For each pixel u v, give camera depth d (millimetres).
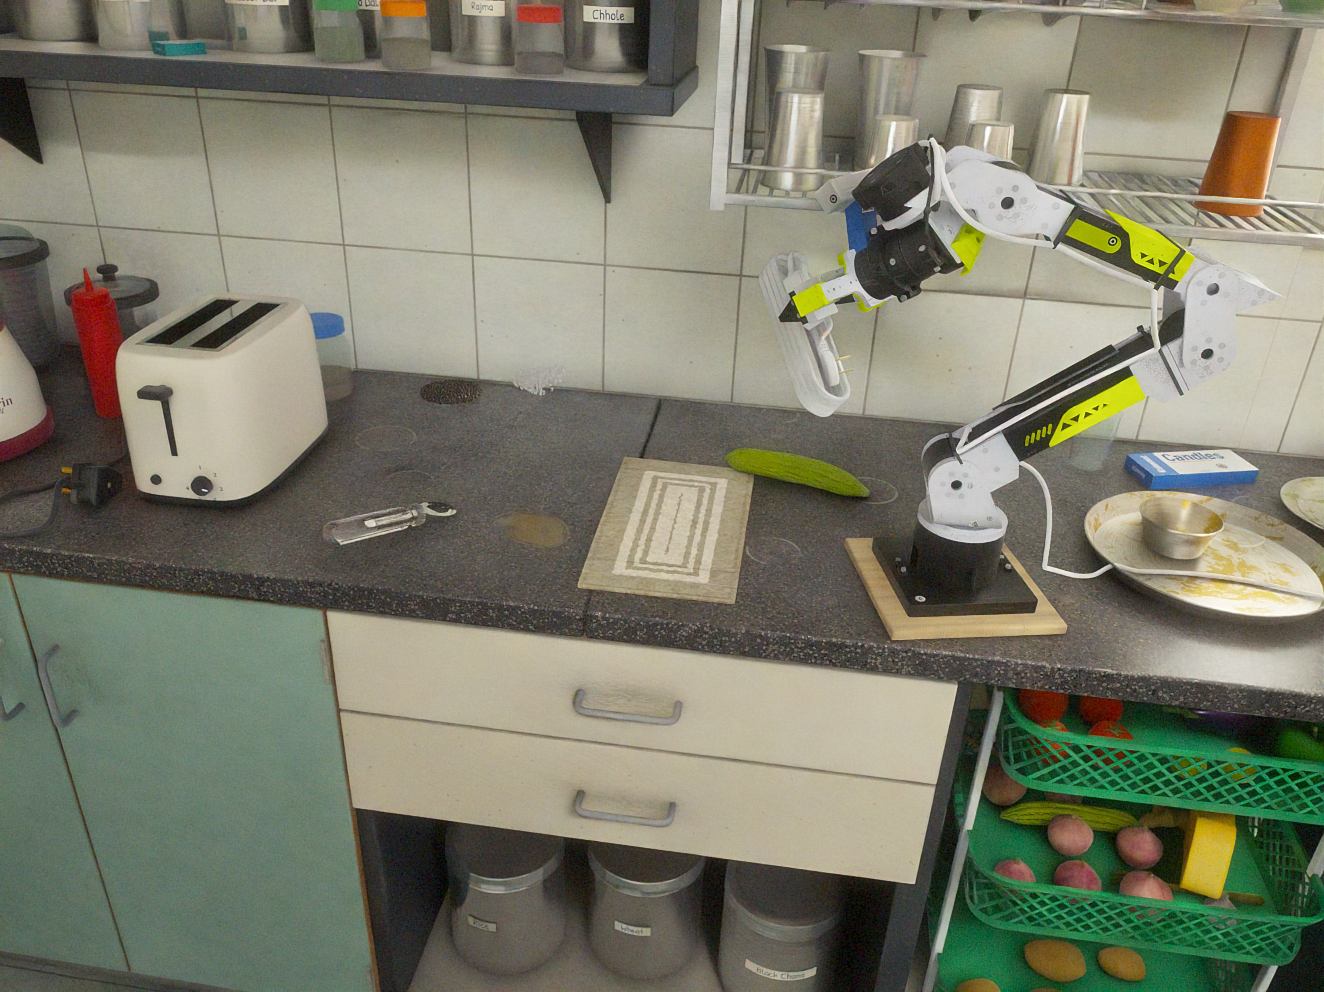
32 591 1239
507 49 1314
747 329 1573
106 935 1529
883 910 1372
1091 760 1310
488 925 1549
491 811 1300
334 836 1361
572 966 1621
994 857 1503
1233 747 1360
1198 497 1365
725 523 1297
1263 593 1203
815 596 1167
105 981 1633
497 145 1498
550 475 1397
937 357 1551
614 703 1193
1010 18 1333
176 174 1585
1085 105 1270
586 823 1286
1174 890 1462
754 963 1503
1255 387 1506
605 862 1536
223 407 1223
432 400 1468
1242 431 1538
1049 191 996
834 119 1419
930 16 1345
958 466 1084
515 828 1307
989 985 1557
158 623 1234
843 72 1390
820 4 1356
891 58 1259
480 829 1582
